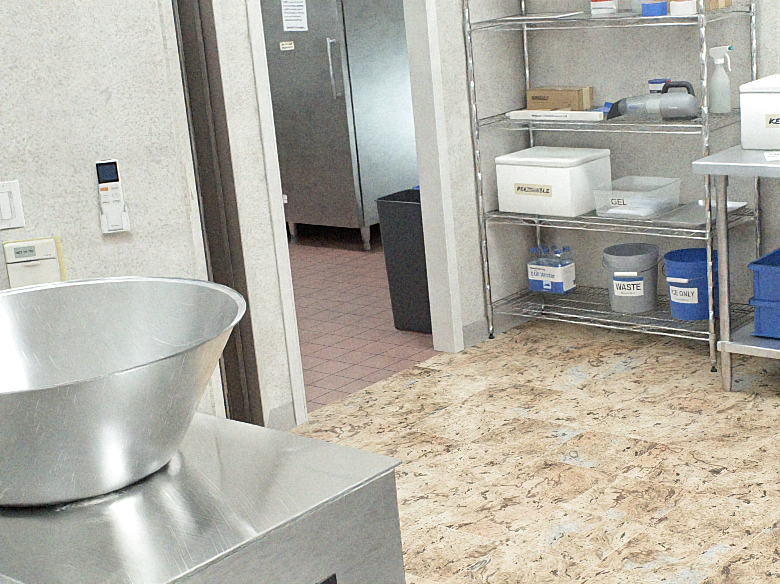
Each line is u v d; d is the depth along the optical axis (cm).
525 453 483.8
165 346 113.3
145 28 328.6
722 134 569.6
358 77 788.9
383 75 804.7
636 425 499.8
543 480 459.2
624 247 595.5
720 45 560.2
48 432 92.4
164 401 96.4
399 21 810.5
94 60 329.1
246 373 482.4
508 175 598.5
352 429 523.5
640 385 541.0
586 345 597.1
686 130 528.9
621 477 455.6
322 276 762.9
